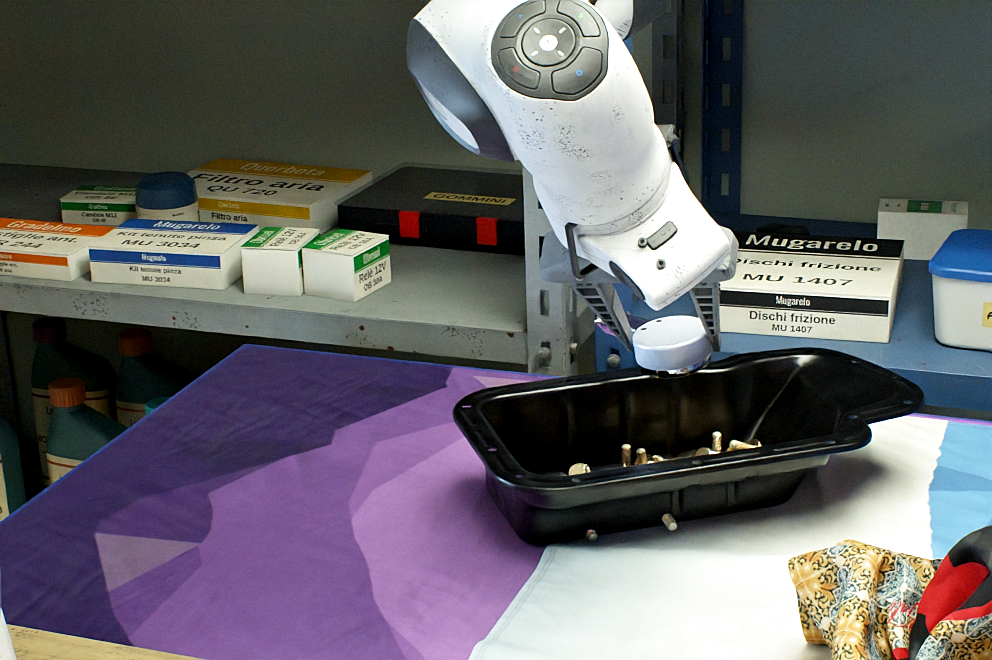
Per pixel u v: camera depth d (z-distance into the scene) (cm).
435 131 211.4
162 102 223.1
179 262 180.9
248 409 155.8
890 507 133.4
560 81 101.4
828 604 110.1
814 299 161.0
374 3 208.5
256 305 175.9
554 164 105.7
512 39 102.8
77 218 204.7
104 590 125.0
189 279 181.3
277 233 181.5
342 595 123.3
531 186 160.6
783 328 162.8
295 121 217.4
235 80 218.4
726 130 199.0
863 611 105.0
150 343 217.5
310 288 177.9
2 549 131.5
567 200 110.0
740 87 195.9
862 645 103.1
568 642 116.2
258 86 217.6
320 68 213.8
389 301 175.8
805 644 114.9
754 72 195.6
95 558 129.7
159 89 222.6
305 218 195.8
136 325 236.0
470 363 220.4
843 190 196.6
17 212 210.6
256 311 175.8
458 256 188.8
